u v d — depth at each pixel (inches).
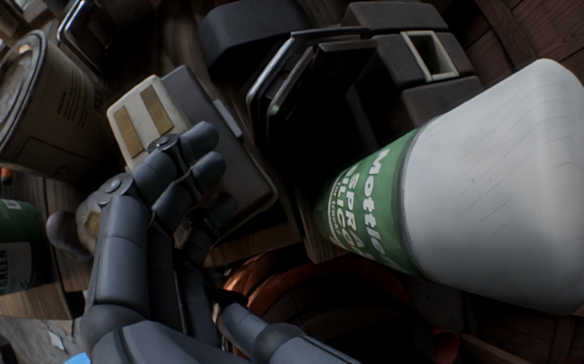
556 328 15.76
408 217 2.63
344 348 9.49
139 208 1.98
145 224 1.98
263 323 2.54
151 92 3.51
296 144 8.80
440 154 2.16
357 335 10.44
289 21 8.00
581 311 11.32
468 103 2.14
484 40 24.73
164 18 8.98
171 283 2.10
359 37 6.28
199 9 9.28
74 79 4.90
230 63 8.32
